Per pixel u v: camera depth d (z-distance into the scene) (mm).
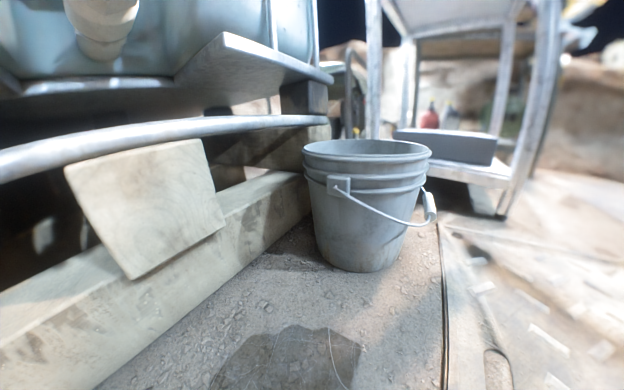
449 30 622
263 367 173
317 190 282
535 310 171
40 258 235
